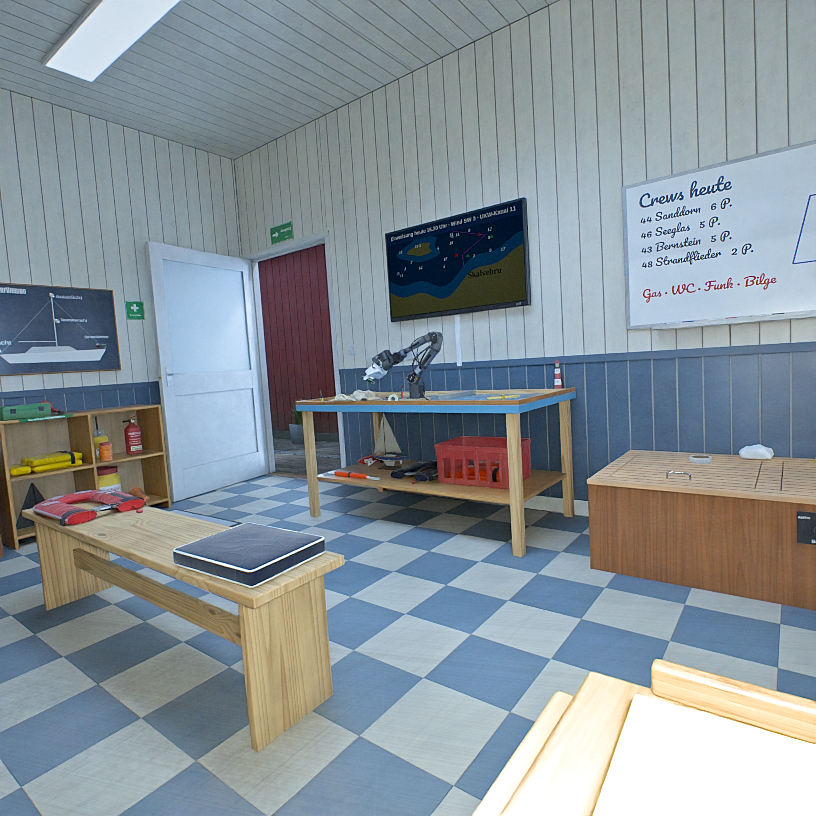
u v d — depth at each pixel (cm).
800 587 187.3
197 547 148.6
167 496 390.8
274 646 138.7
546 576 229.6
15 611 227.5
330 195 411.1
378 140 376.8
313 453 342.4
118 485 370.9
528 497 264.3
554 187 302.6
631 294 281.2
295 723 144.5
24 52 304.0
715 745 26.8
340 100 385.3
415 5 286.9
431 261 353.3
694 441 271.5
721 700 35.0
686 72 256.5
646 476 229.0
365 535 300.8
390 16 295.0
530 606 203.4
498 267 323.6
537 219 310.8
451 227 341.0
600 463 302.8
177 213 436.6
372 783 121.9
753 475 218.6
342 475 338.5
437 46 326.1
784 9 230.9
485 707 146.1
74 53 303.5
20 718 153.5
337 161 403.1
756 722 33.9
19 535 316.5
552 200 304.1
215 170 465.4
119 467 397.6
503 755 128.0
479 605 206.8
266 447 500.6
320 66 339.8
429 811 113.2
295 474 487.6
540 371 319.6
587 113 287.1
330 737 138.1
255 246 474.1
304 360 702.8
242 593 127.7
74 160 373.7
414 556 263.5
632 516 221.1
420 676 162.7
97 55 307.0
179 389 412.3
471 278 335.9
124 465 400.6
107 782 127.0
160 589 185.4
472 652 174.0
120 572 205.0
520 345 325.8
